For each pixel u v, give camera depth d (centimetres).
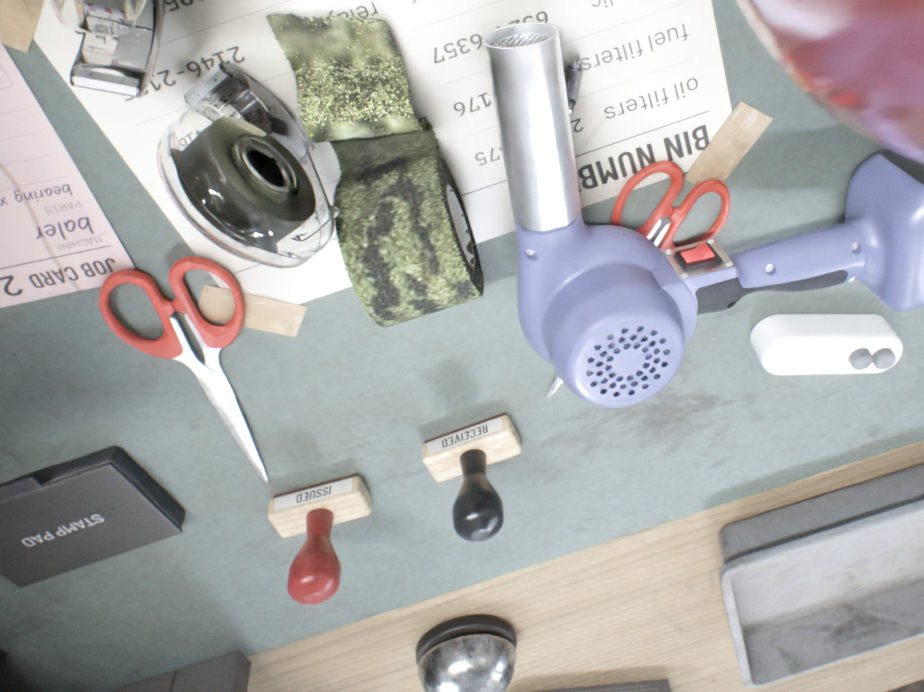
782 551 62.1
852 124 9.0
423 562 61.4
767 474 63.6
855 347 52.7
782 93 43.9
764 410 59.0
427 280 37.0
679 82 42.2
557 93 36.7
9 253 40.3
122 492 48.9
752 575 71.0
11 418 46.2
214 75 35.9
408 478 55.6
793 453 62.7
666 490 62.2
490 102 40.8
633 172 44.8
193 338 45.5
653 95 42.3
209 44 36.5
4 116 36.5
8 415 46.1
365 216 36.7
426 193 36.9
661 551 66.8
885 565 74.6
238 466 51.9
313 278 44.7
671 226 47.0
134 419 48.0
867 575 75.0
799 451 62.7
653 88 42.1
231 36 36.5
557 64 36.3
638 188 45.6
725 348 54.4
